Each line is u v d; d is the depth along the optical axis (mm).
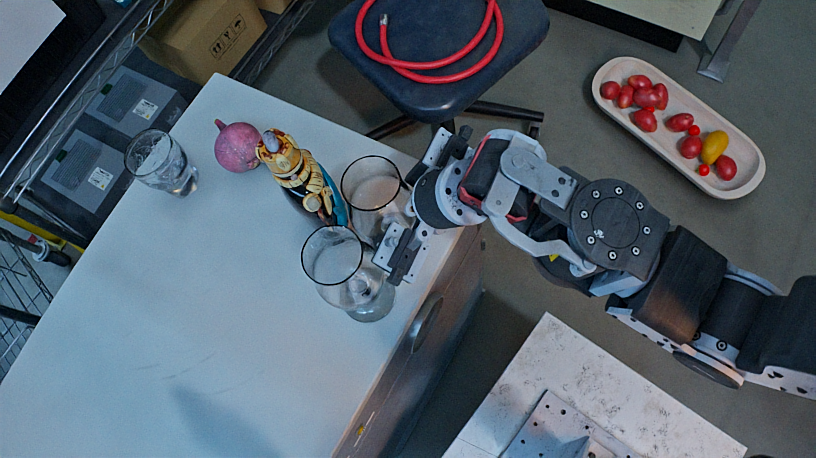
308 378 635
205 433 625
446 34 1139
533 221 432
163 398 648
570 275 401
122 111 1343
